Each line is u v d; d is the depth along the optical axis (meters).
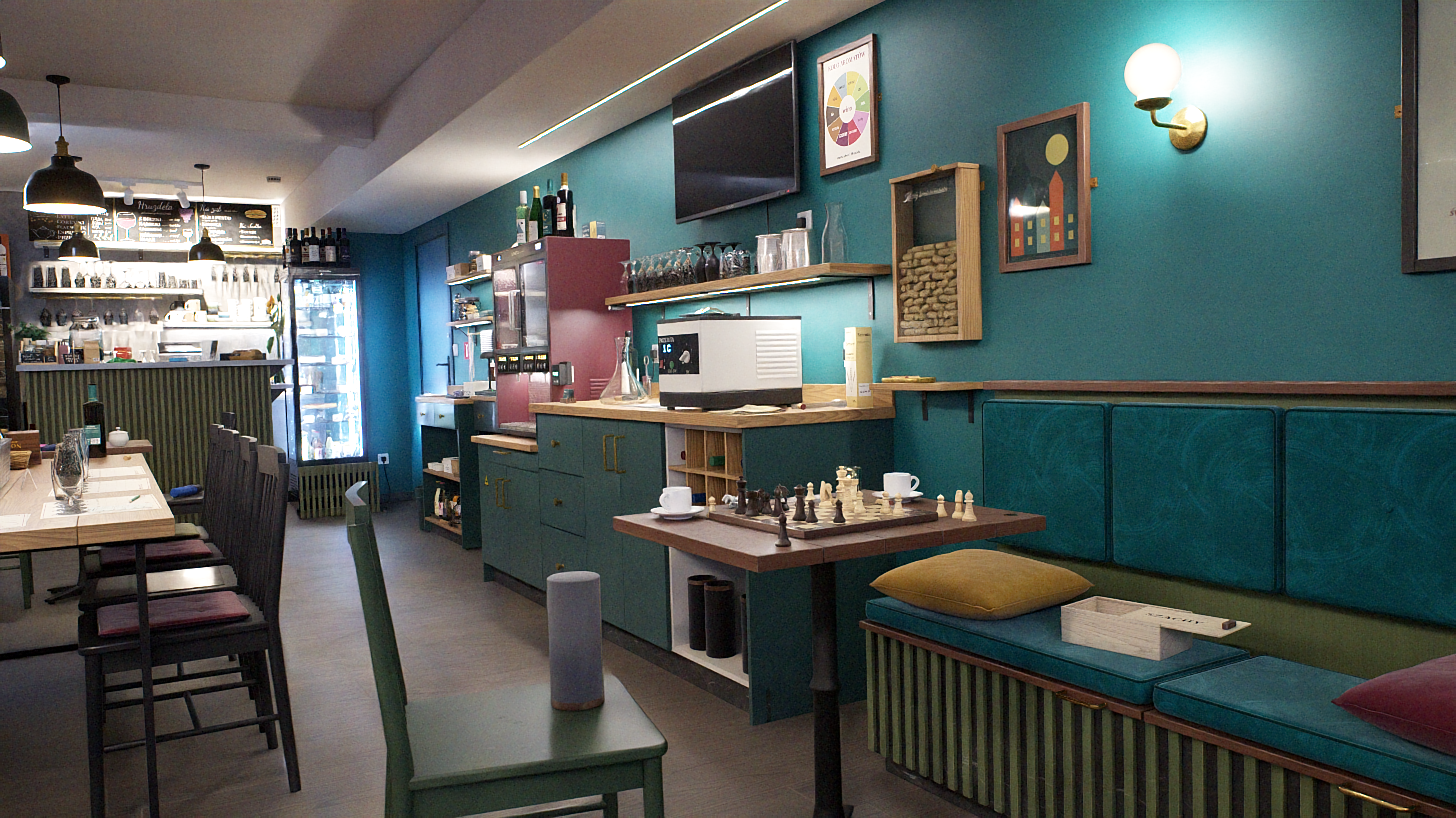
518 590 5.035
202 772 2.884
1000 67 2.902
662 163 4.647
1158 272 2.501
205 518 4.350
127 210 8.495
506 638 4.215
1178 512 2.378
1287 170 2.219
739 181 3.962
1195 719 1.888
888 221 3.343
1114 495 2.530
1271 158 2.248
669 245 4.628
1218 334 2.375
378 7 4.317
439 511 6.872
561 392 4.660
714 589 3.413
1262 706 1.822
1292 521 2.150
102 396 7.087
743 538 1.995
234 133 5.797
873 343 3.438
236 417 7.503
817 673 2.246
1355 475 2.036
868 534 2.002
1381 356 2.074
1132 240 2.559
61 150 5.186
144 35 4.587
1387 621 2.058
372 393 8.576
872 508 2.228
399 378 8.682
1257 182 2.278
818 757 2.254
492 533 5.175
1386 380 2.068
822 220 3.646
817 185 3.661
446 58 4.767
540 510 4.587
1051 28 2.742
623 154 4.983
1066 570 2.549
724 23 3.485
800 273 3.358
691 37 3.625
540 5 3.757
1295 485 2.140
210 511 4.190
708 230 4.327
